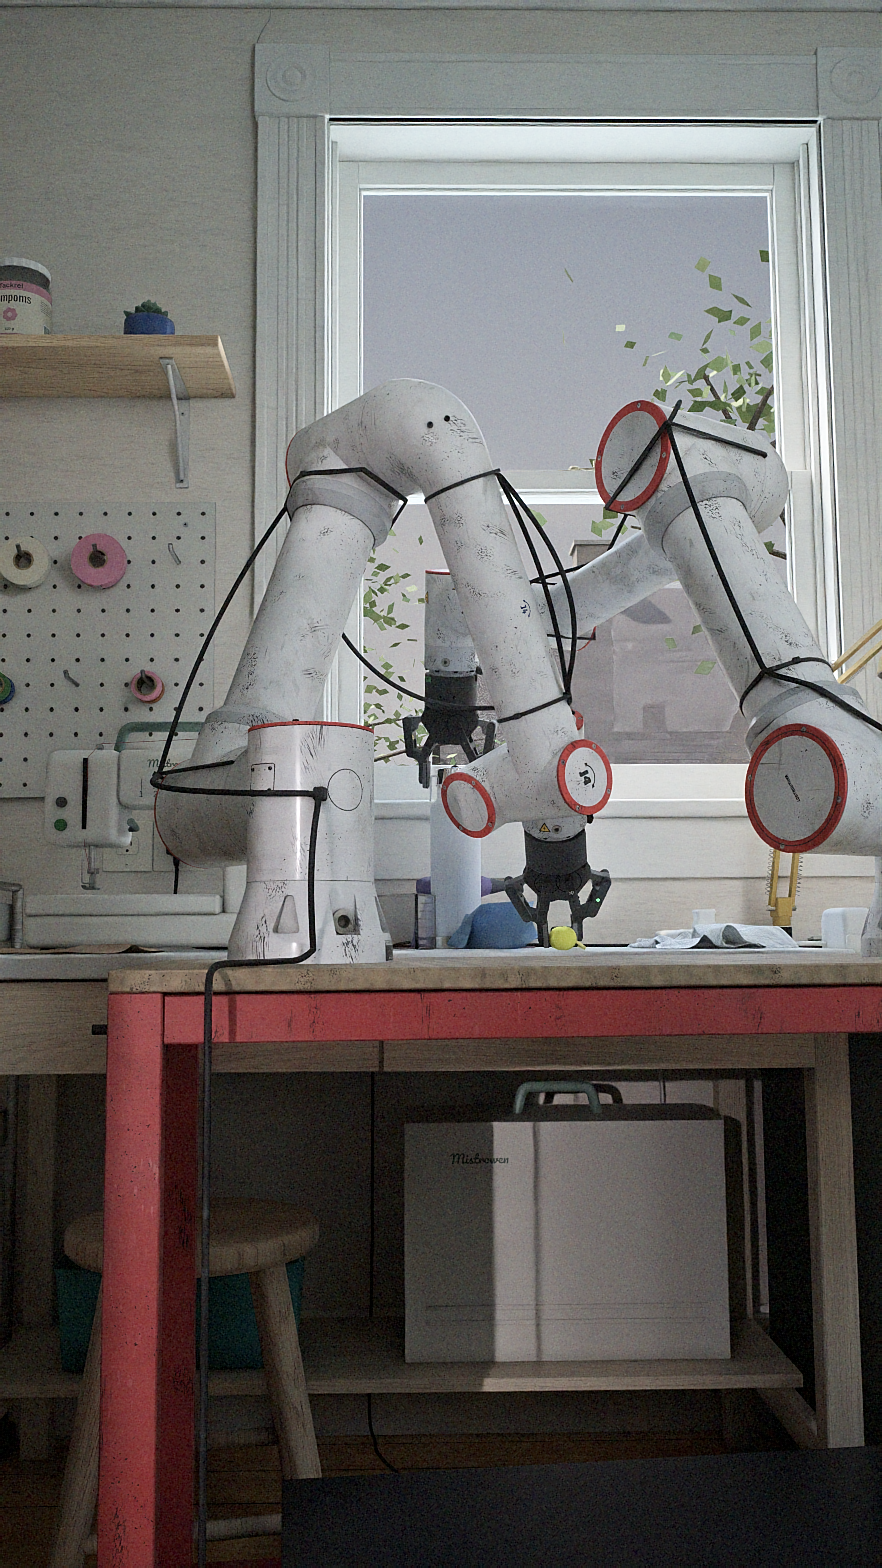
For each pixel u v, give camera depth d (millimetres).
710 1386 1739
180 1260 1329
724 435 1377
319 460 1383
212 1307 1775
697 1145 1836
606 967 973
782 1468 1292
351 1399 2052
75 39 2304
